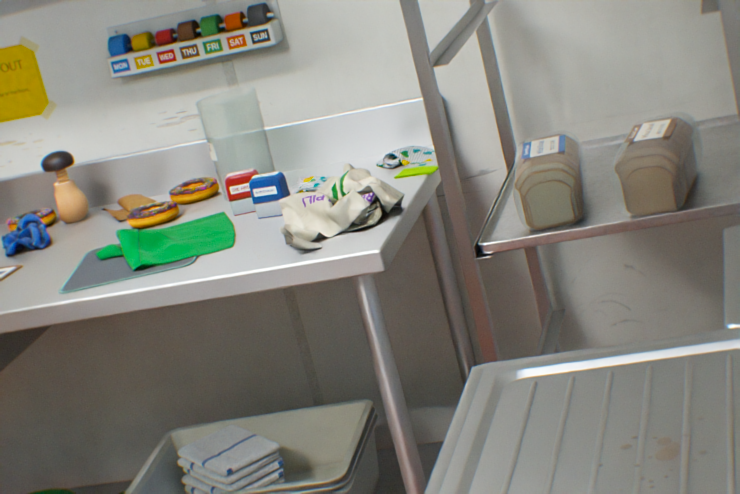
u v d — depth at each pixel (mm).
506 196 2743
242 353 3334
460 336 3103
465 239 2437
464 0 2969
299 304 3264
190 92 3157
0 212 3314
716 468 1442
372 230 2536
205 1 3082
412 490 2595
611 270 3087
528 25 2958
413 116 3038
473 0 2886
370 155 3085
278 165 3136
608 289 3102
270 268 2469
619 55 2939
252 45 3028
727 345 1715
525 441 1606
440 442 3232
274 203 2778
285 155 3125
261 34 3016
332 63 3069
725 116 2866
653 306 3093
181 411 3417
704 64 2909
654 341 1766
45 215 3167
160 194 3216
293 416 3145
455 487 1525
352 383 3300
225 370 3357
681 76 2926
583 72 2965
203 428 3190
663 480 1445
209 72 3133
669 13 2892
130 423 3457
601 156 2862
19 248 3013
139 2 3115
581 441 1572
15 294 2700
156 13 3115
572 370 1762
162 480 3091
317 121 3086
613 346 1781
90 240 2966
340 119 3074
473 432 1645
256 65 3106
